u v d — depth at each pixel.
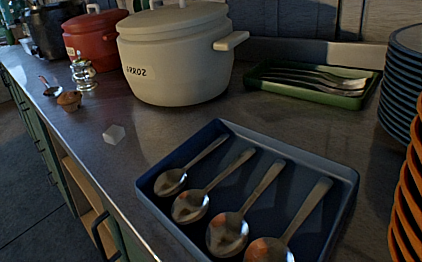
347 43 0.508
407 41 0.322
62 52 1.177
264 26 0.669
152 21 0.485
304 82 0.504
